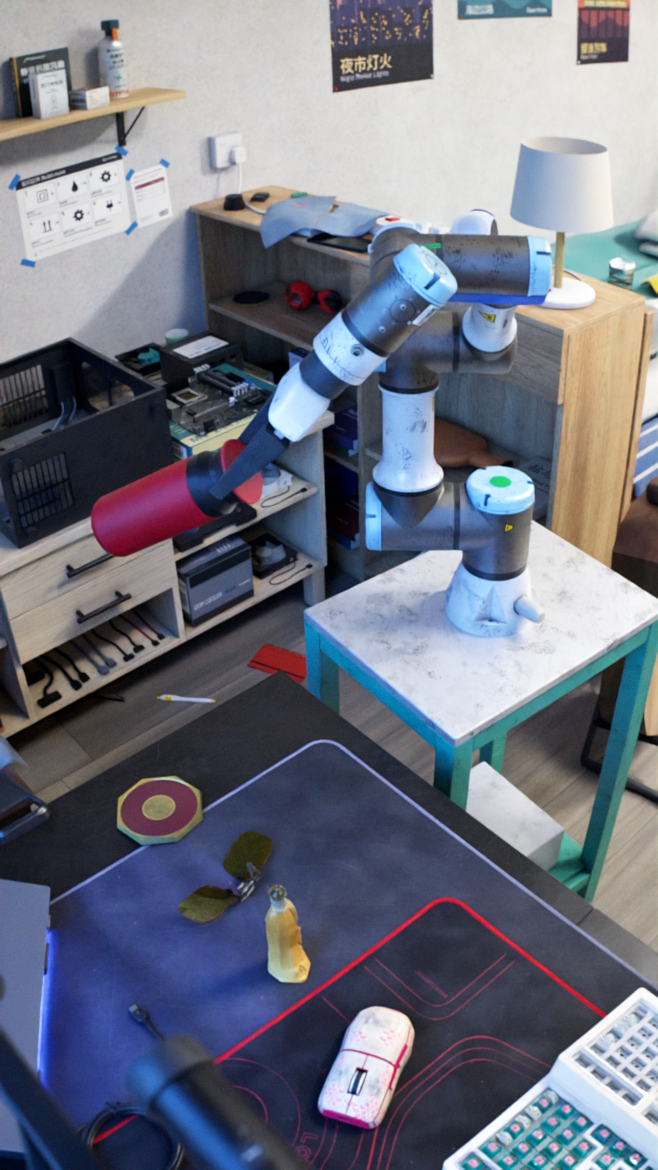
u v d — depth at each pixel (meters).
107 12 2.094
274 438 0.967
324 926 1.002
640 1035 0.840
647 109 3.619
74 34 2.072
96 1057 0.879
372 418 2.386
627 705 1.507
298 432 0.966
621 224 3.834
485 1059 0.861
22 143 2.132
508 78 3.050
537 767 2.150
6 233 2.220
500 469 1.320
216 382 2.275
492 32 2.907
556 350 1.792
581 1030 0.877
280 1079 0.856
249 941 0.989
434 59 2.812
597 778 2.112
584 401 1.903
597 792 1.649
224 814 1.130
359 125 2.756
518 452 2.364
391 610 1.423
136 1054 0.882
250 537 2.638
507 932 0.983
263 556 2.527
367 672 1.341
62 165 2.229
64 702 2.167
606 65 3.338
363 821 1.114
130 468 1.996
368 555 2.607
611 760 1.587
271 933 0.913
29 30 1.995
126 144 2.309
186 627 2.352
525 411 2.288
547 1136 0.764
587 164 1.654
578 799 2.068
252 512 2.293
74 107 2.065
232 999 0.933
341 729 1.237
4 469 1.799
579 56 3.220
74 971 0.960
